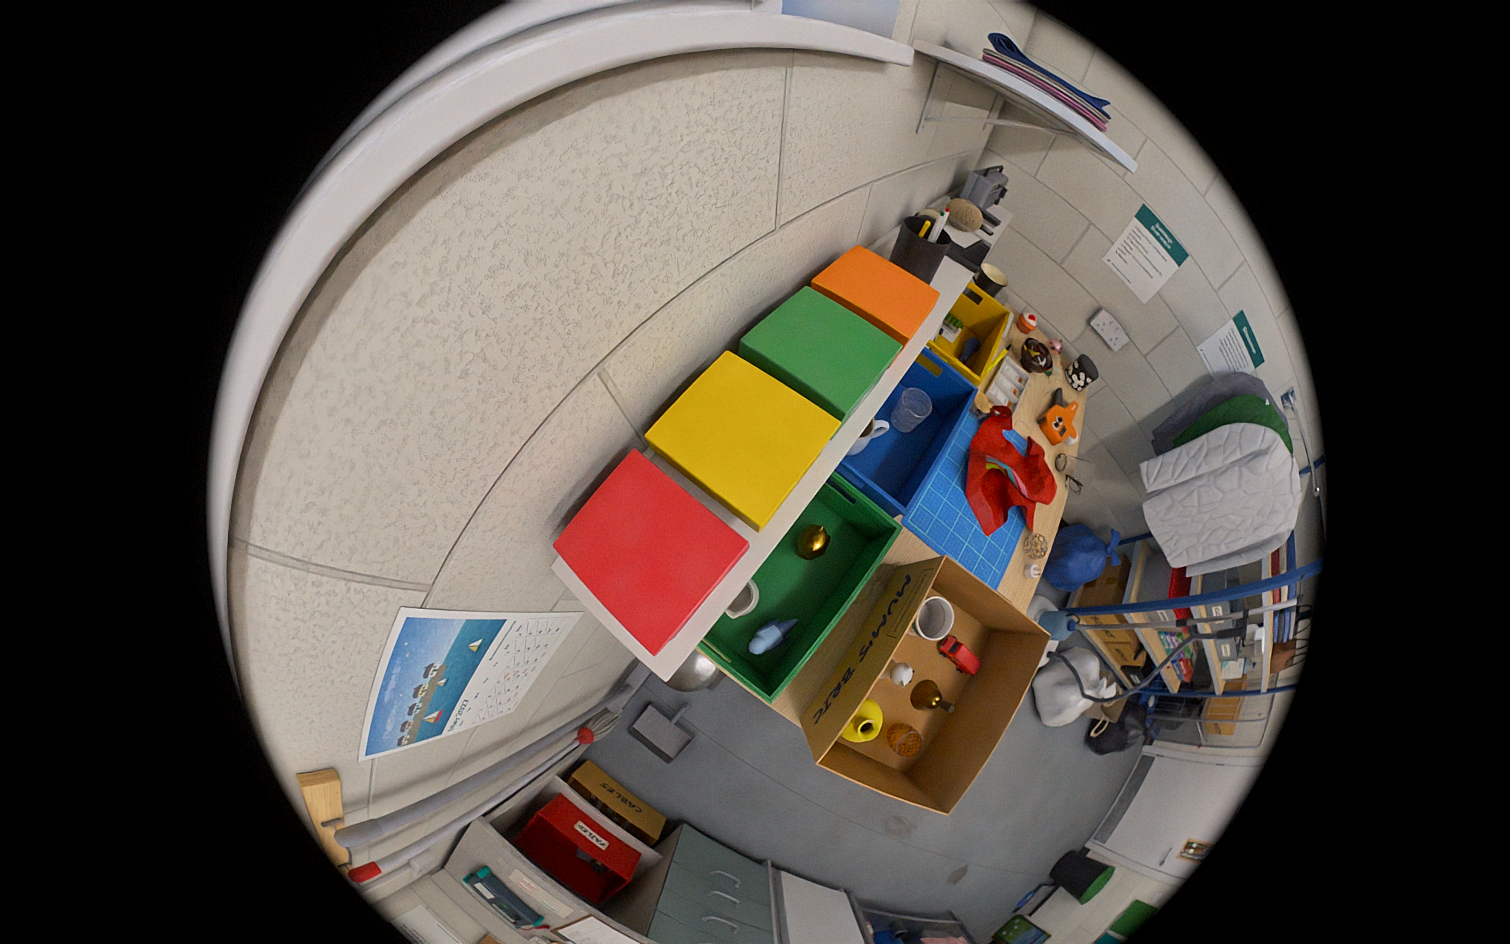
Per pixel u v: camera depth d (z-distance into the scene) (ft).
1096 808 3.524
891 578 2.259
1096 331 2.437
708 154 0.505
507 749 1.637
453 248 0.269
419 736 0.669
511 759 1.386
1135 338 2.021
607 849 2.623
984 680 1.889
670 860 2.760
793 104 0.489
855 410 1.297
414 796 0.646
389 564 0.440
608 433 0.982
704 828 3.910
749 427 1.009
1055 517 2.423
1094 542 4.074
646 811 3.793
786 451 0.994
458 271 0.306
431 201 0.176
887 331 1.176
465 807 1.304
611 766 4.123
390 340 0.263
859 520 2.139
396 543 0.446
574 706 2.655
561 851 2.657
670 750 4.263
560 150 0.282
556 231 0.411
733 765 4.258
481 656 0.940
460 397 0.463
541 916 1.071
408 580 0.511
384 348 0.259
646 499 0.944
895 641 1.577
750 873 3.156
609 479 0.955
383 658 0.462
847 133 0.707
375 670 0.435
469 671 0.897
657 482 0.957
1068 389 2.821
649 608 0.871
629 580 0.887
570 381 0.713
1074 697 3.571
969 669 1.944
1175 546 2.123
